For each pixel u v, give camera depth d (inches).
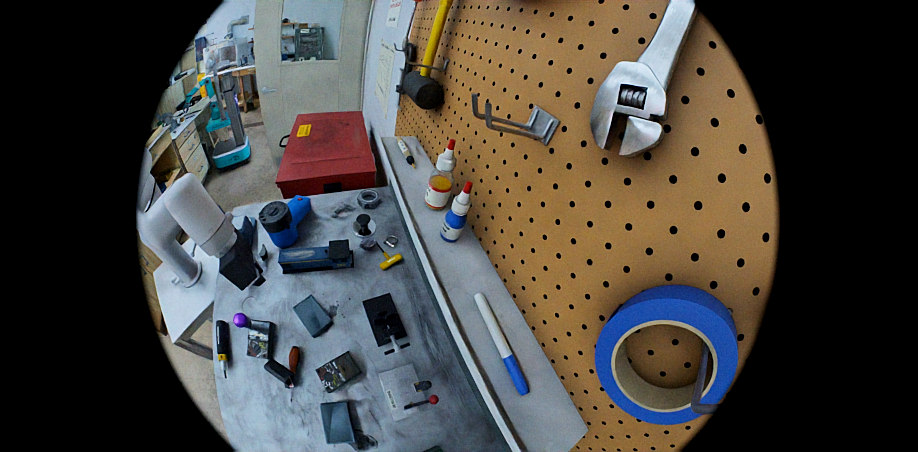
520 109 8.58
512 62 8.28
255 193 64.23
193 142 44.46
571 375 7.71
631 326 4.33
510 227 10.49
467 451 13.62
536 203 8.80
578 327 7.43
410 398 16.02
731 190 2.66
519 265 10.27
